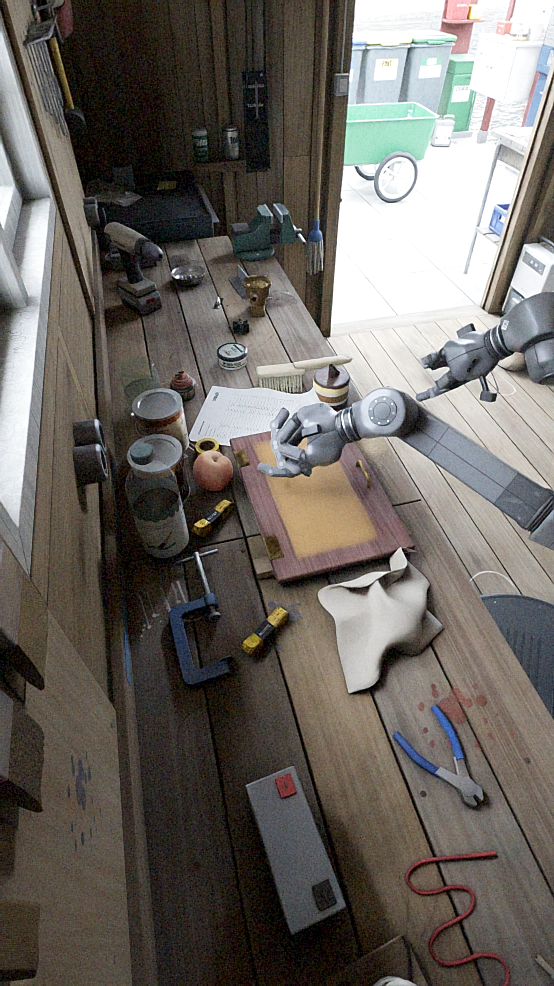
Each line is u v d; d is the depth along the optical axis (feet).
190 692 2.597
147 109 6.977
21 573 1.206
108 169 7.361
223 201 8.039
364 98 18.016
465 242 13.216
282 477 3.430
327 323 9.970
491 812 2.238
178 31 6.480
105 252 6.087
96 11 6.155
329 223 8.588
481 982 1.874
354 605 2.879
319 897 1.792
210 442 3.774
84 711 1.739
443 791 2.295
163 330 4.907
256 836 2.183
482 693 2.588
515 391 8.993
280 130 7.563
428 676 2.648
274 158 7.811
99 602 2.550
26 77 3.252
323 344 4.733
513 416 8.541
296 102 7.370
